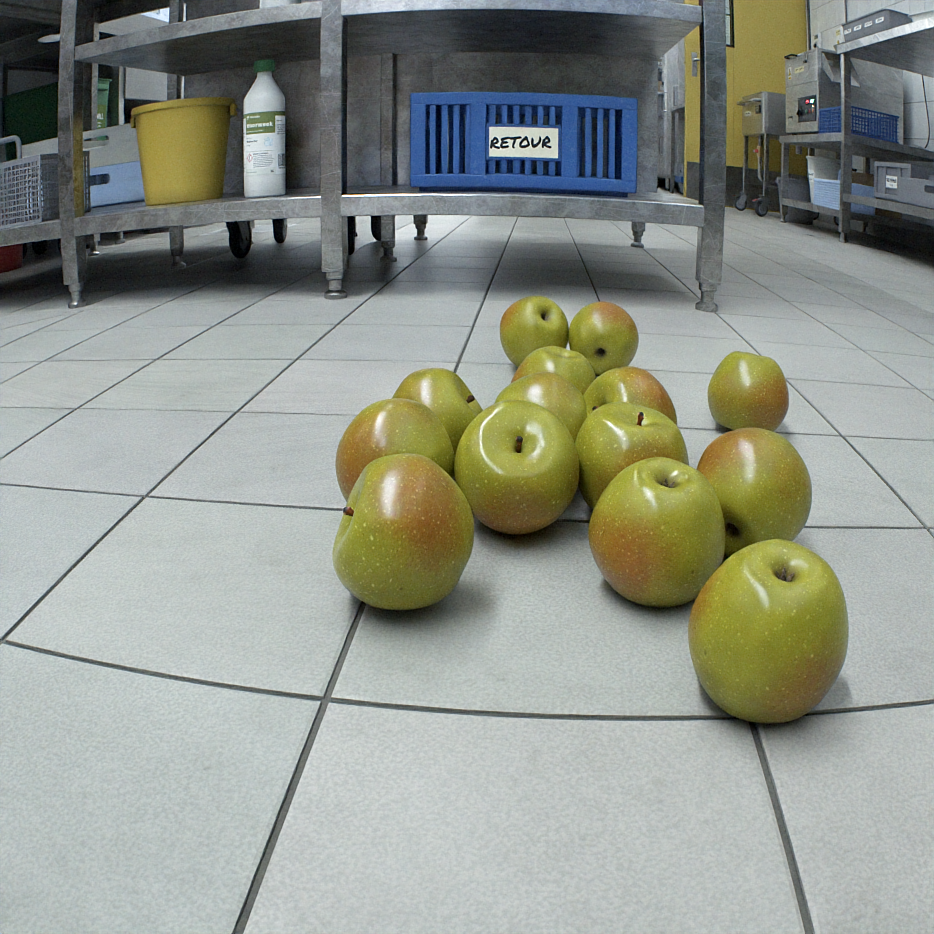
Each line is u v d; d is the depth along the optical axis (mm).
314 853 254
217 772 290
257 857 250
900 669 342
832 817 257
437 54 1622
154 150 1359
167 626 389
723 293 1443
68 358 964
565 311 1204
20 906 205
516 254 1909
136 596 415
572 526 509
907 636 368
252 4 1610
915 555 454
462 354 948
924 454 632
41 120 2280
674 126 7579
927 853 227
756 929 212
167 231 3093
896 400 796
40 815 250
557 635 392
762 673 293
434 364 893
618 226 2898
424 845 261
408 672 362
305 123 1701
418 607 399
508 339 835
